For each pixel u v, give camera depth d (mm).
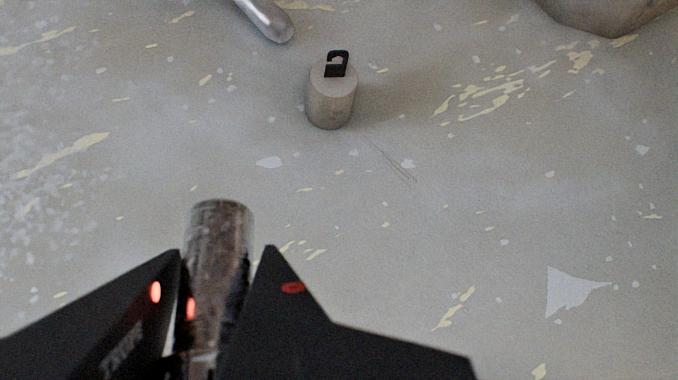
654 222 334
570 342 295
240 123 318
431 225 311
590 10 372
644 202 338
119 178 294
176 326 108
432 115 340
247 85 329
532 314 299
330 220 303
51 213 281
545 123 351
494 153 336
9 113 299
